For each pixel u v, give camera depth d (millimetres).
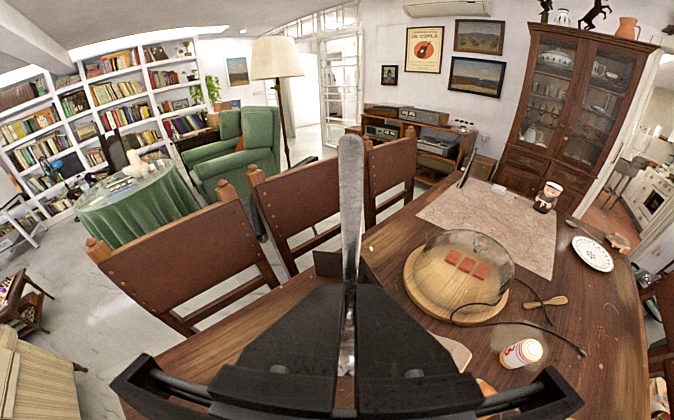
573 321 304
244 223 499
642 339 190
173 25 1616
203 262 462
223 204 463
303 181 613
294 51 1116
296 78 4154
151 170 1158
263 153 1718
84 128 1765
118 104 2085
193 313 507
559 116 984
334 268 453
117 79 1878
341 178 109
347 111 4512
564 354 250
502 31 1045
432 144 1870
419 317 385
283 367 54
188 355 306
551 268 444
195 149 1850
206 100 2864
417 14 1351
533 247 519
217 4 1386
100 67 1533
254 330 367
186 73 2788
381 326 82
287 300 429
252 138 1604
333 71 4802
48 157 1508
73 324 814
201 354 312
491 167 1569
